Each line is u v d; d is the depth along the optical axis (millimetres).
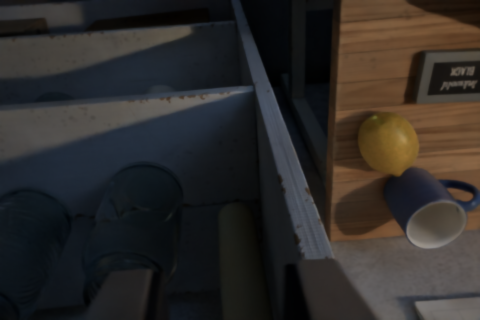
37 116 475
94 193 529
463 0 545
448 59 564
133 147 502
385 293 628
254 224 529
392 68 582
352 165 653
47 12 1116
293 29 1096
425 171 651
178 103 479
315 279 70
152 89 816
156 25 1006
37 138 488
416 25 556
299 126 1098
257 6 1277
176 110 483
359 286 642
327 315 63
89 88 832
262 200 516
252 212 552
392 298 619
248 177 533
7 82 816
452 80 579
